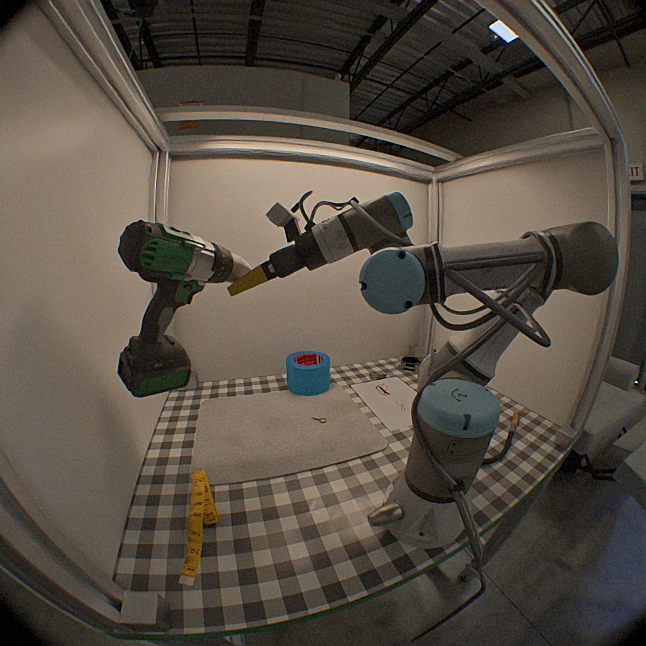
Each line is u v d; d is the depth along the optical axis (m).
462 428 0.203
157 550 0.193
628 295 1.695
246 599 0.162
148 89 0.618
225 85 0.729
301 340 0.727
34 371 0.135
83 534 0.129
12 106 0.067
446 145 3.986
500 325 0.273
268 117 0.434
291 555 0.227
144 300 0.466
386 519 0.242
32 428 0.117
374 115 4.368
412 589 0.554
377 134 0.519
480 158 0.537
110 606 0.085
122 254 0.201
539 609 0.342
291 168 0.602
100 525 0.162
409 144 0.558
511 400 0.553
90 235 0.245
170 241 0.234
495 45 1.742
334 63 2.751
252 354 0.684
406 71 2.583
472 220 0.647
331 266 0.707
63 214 0.179
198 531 0.222
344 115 0.955
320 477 0.364
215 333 0.635
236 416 0.508
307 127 0.921
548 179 0.404
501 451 0.374
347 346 0.785
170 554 0.193
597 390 0.332
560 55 0.128
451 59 2.304
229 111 0.389
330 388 0.649
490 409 0.211
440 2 1.341
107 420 0.258
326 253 0.344
